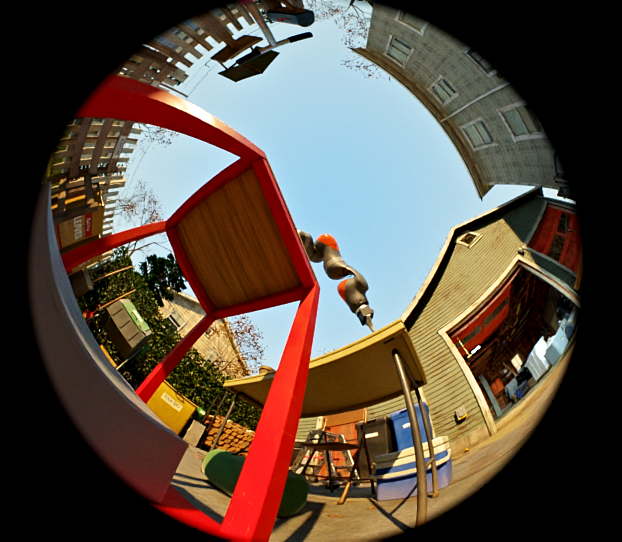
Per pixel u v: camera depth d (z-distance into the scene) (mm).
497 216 2188
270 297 478
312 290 409
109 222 1009
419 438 164
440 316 2399
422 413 417
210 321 527
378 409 1845
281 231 389
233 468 236
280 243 435
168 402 1032
